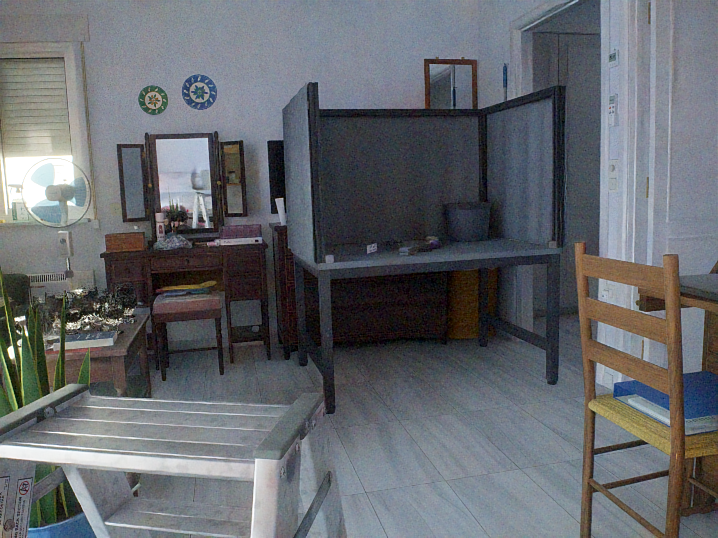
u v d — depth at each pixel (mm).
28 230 3779
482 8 4181
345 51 4079
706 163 2800
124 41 3762
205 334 4114
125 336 1992
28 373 1424
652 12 2681
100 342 1865
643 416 1515
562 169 2960
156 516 981
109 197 3864
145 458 704
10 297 3534
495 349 3841
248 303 4153
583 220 4643
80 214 3841
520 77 3782
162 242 3600
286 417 768
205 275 4030
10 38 3593
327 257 2726
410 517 1907
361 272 2783
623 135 2777
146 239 3708
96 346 1863
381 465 2282
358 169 3629
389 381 3285
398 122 3655
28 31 3611
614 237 2924
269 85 3997
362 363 3646
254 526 654
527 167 3307
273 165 3828
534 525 1827
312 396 844
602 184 2964
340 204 3630
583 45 4452
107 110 3793
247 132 4005
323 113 3488
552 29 4378
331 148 3574
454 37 4235
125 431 783
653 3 2669
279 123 4044
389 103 4192
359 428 2649
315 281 3755
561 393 2983
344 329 3830
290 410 792
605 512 1878
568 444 2393
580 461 2239
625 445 1725
